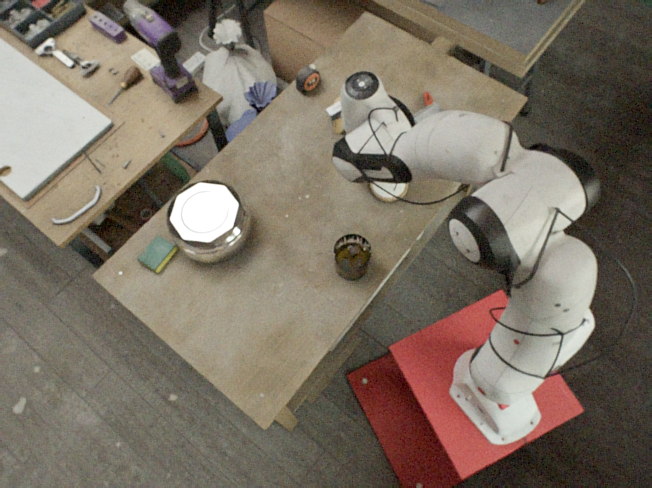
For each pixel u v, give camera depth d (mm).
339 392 1814
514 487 1670
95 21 1457
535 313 727
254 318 1191
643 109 2282
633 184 2125
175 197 1223
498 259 670
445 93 1449
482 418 1172
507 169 696
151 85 1393
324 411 1788
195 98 1369
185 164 1949
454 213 691
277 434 1761
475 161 697
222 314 1198
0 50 1436
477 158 695
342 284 1220
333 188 1331
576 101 2313
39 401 1834
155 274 1246
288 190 1333
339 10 2086
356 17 2067
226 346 1166
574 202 674
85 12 1510
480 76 1471
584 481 1670
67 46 1464
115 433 1780
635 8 2540
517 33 1434
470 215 665
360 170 935
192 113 1348
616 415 1751
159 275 1245
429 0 1484
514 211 656
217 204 1210
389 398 1787
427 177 835
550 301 692
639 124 2249
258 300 1210
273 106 1450
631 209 2078
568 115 2283
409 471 1688
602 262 1985
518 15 1463
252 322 1188
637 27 2488
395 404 1778
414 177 846
